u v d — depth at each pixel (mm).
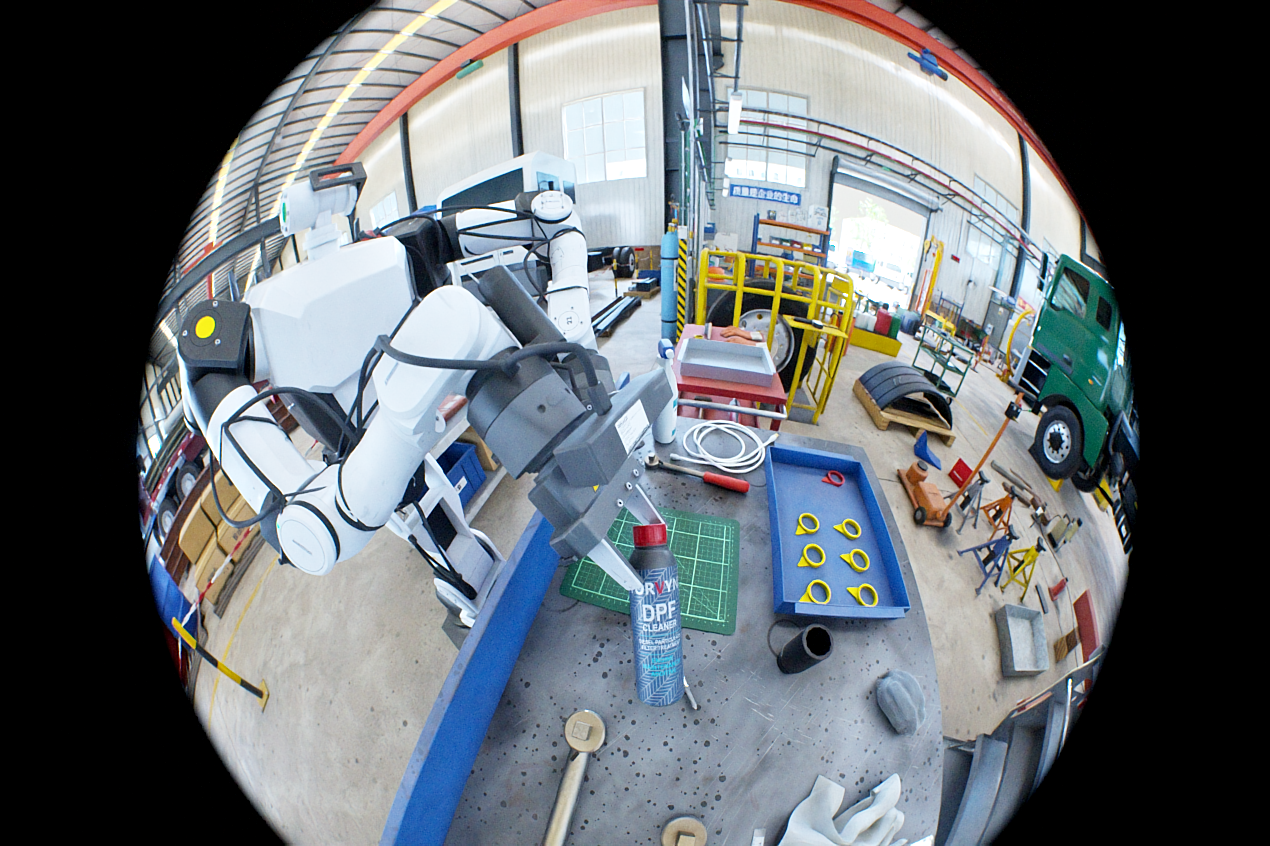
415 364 149
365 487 194
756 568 465
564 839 170
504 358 183
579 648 379
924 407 2278
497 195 3419
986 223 4010
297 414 249
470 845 145
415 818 117
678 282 2856
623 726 297
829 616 378
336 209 170
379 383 165
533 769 247
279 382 172
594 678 346
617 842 180
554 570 469
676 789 233
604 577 465
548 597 439
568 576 466
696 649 373
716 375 1003
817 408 2163
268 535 136
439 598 923
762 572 458
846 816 153
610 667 359
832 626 369
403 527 461
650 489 614
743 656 358
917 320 5132
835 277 1839
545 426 205
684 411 1509
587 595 441
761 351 1150
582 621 411
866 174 5544
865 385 2490
